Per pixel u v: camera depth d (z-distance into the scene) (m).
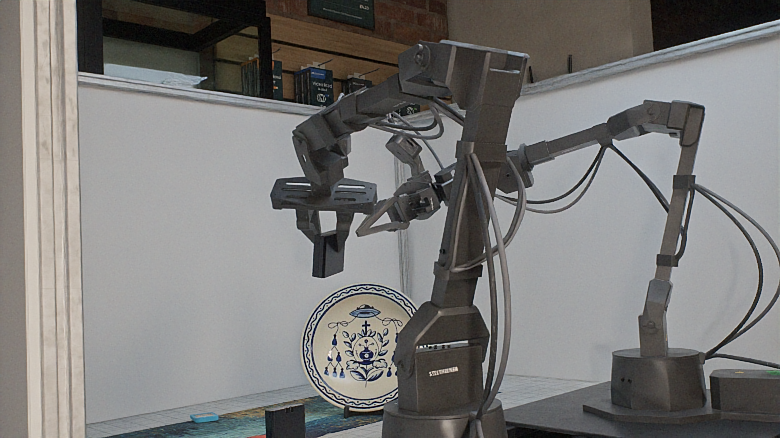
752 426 0.952
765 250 1.378
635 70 1.568
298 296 1.803
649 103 1.065
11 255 0.353
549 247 1.719
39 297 0.342
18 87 0.347
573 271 1.673
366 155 1.995
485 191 0.634
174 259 1.584
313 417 1.385
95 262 1.467
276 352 1.746
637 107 1.072
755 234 1.391
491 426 0.726
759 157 1.387
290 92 2.570
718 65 1.443
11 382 0.352
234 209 1.697
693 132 1.065
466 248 0.734
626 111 1.077
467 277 0.739
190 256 1.611
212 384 1.624
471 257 0.742
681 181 1.066
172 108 1.609
